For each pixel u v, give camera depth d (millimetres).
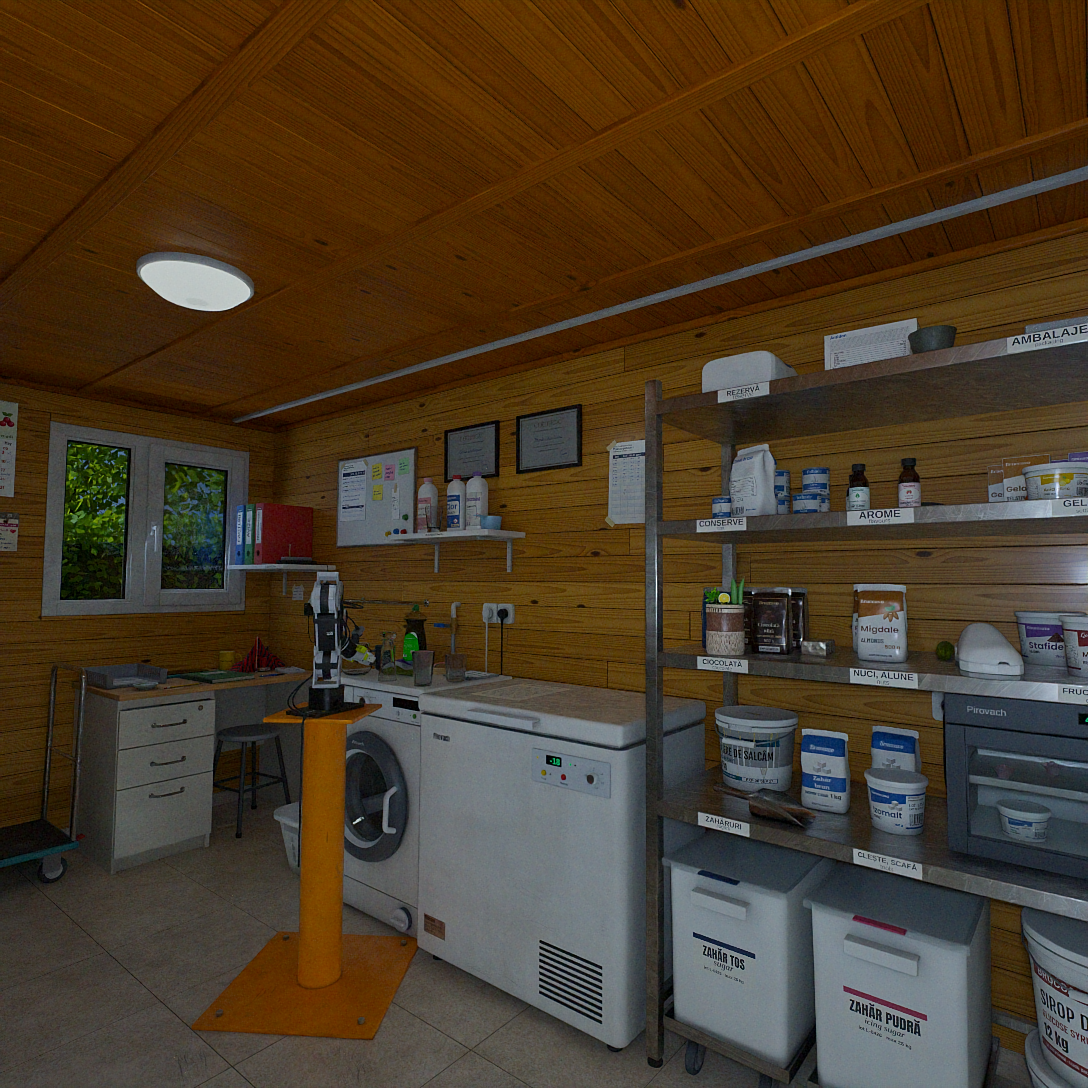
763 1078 1579
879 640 1576
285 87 1242
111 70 1203
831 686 1986
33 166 1484
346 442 3553
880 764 1736
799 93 1249
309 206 1636
